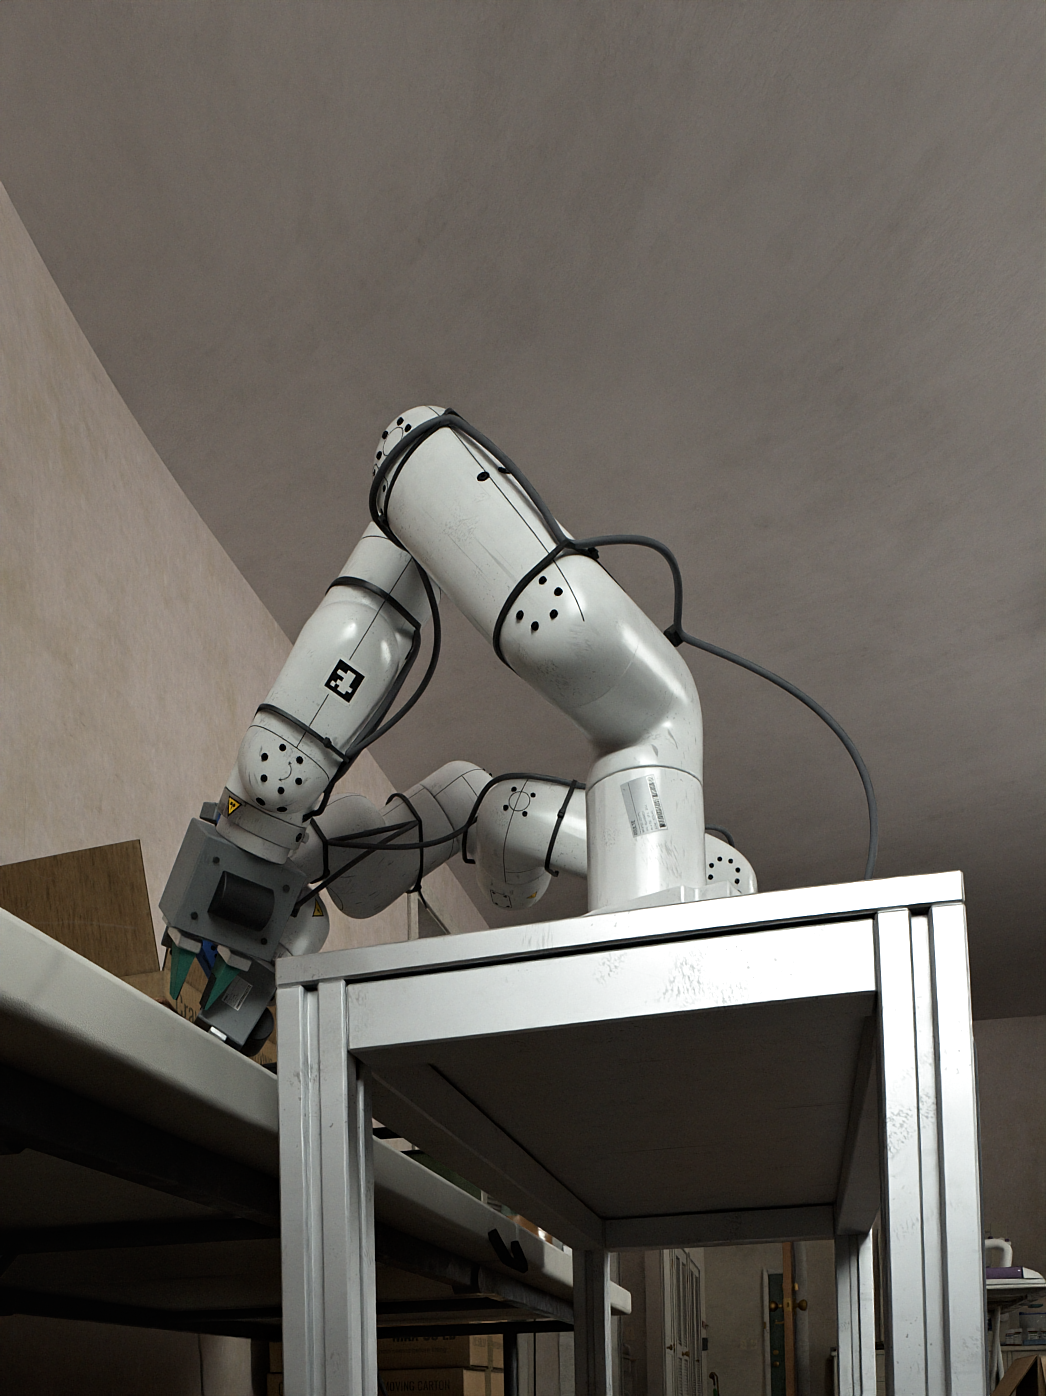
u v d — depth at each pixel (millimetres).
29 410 1885
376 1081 675
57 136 1851
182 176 1864
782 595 2721
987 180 1953
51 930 1389
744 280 1993
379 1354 2502
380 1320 2228
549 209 1889
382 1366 2500
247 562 2581
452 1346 2458
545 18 1748
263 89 1791
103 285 1985
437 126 1812
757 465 2324
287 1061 626
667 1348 10077
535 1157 1070
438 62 1769
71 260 1962
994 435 2297
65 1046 534
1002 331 2128
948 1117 532
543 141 1829
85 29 1775
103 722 2082
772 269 1985
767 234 1945
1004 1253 3545
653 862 762
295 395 2144
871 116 1865
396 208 1881
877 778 3584
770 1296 13974
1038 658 2953
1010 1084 5917
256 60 1773
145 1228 1018
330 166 1844
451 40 1756
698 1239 1394
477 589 724
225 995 1134
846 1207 1154
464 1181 2592
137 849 1342
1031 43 1861
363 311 2003
